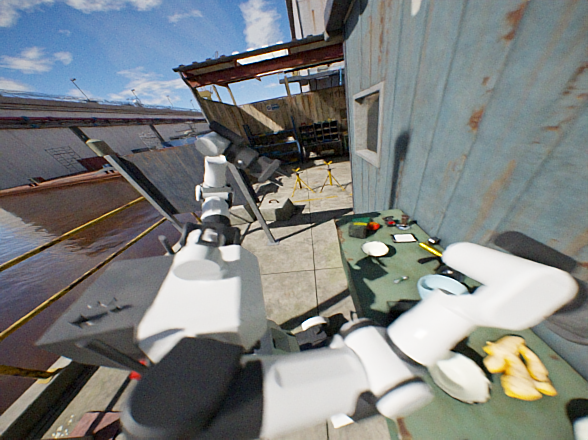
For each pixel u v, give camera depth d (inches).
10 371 44.54
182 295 12.73
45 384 48.75
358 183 80.31
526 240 9.25
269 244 97.77
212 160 24.23
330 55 132.63
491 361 15.85
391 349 11.25
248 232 113.56
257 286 15.06
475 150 20.49
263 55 142.52
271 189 182.37
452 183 24.61
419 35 24.88
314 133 256.99
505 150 17.36
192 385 7.90
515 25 14.41
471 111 19.97
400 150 37.28
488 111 18.16
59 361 53.80
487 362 15.96
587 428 12.07
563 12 12.02
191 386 7.86
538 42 13.51
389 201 48.98
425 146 28.62
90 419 44.32
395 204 44.78
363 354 11.29
